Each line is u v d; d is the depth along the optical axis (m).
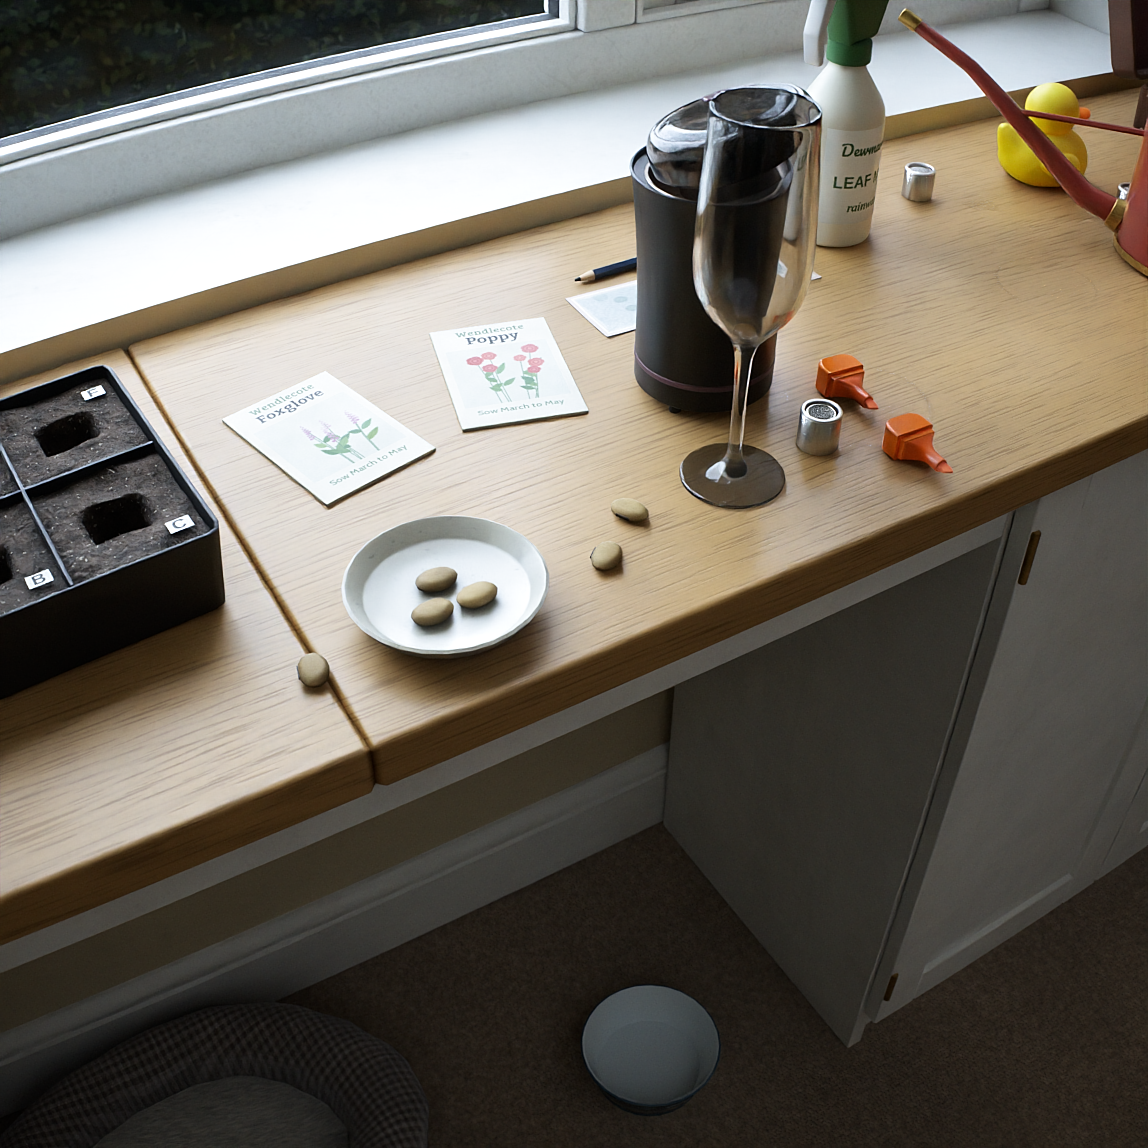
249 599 0.661
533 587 0.650
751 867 1.356
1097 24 1.293
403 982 1.363
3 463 0.674
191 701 0.609
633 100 1.098
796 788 1.216
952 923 1.205
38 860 0.538
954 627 0.931
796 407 0.788
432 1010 1.339
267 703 0.608
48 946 0.611
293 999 1.345
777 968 1.377
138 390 0.804
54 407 0.710
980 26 1.280
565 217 0.977
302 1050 1.197
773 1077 1.280
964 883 1.158
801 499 0.722
